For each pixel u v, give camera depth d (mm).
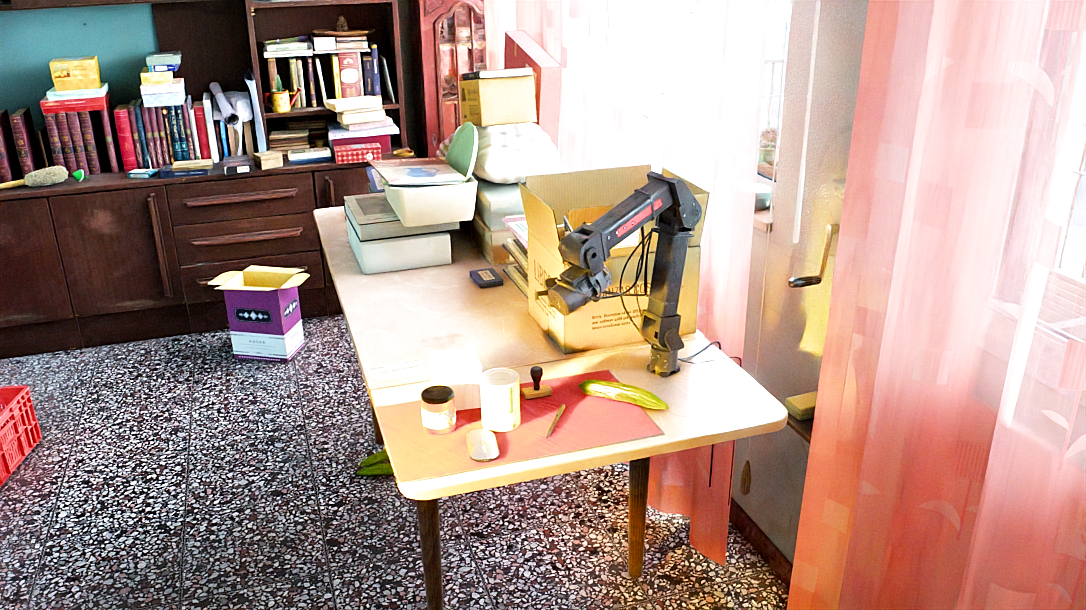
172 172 3681
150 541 2634
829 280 2083
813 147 2072
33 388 3521
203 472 2971
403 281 2498
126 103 3932
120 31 3818
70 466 3004
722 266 2158
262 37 3996
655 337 1914
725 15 1994
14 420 2979
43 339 3790
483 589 2440
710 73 2595
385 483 2909
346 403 3397
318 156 3882
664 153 2326
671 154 2300
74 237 3647
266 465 3009
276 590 2438
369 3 4088
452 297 2389
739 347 2200
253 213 3845
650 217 1783
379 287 2459
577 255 1703
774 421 1789
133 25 3826
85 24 3765
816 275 1976
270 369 3662
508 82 2621
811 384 2212
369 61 4010
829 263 2074
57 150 3671
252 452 3084
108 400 3428
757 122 1982
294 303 3742
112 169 3768
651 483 2707
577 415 1813
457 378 1806
